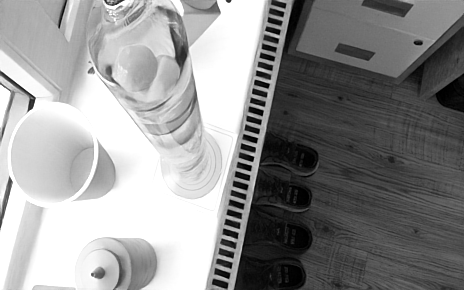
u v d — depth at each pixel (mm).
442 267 1511
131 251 444
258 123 1009
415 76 1597
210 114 606
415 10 1152
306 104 1584
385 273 1509
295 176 1551
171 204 591
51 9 550
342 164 1556
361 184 1547
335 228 1528
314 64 1603
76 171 587
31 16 474
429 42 1275
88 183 450
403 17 1195
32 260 581
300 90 1591
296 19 1483
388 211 1535
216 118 606
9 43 445
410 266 1512
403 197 1541
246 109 923
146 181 595
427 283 1504
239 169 907
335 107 1583
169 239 585
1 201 545
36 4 479
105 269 414
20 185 454
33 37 487
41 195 480
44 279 578
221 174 591
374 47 1391
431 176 1551
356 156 1560
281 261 1419
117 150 600
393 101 1585
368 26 1288
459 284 1503
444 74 1405
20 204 553
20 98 562
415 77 1596
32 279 578
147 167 597
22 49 470
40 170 512
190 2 464
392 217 1533
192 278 578
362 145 1565
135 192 593
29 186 472
